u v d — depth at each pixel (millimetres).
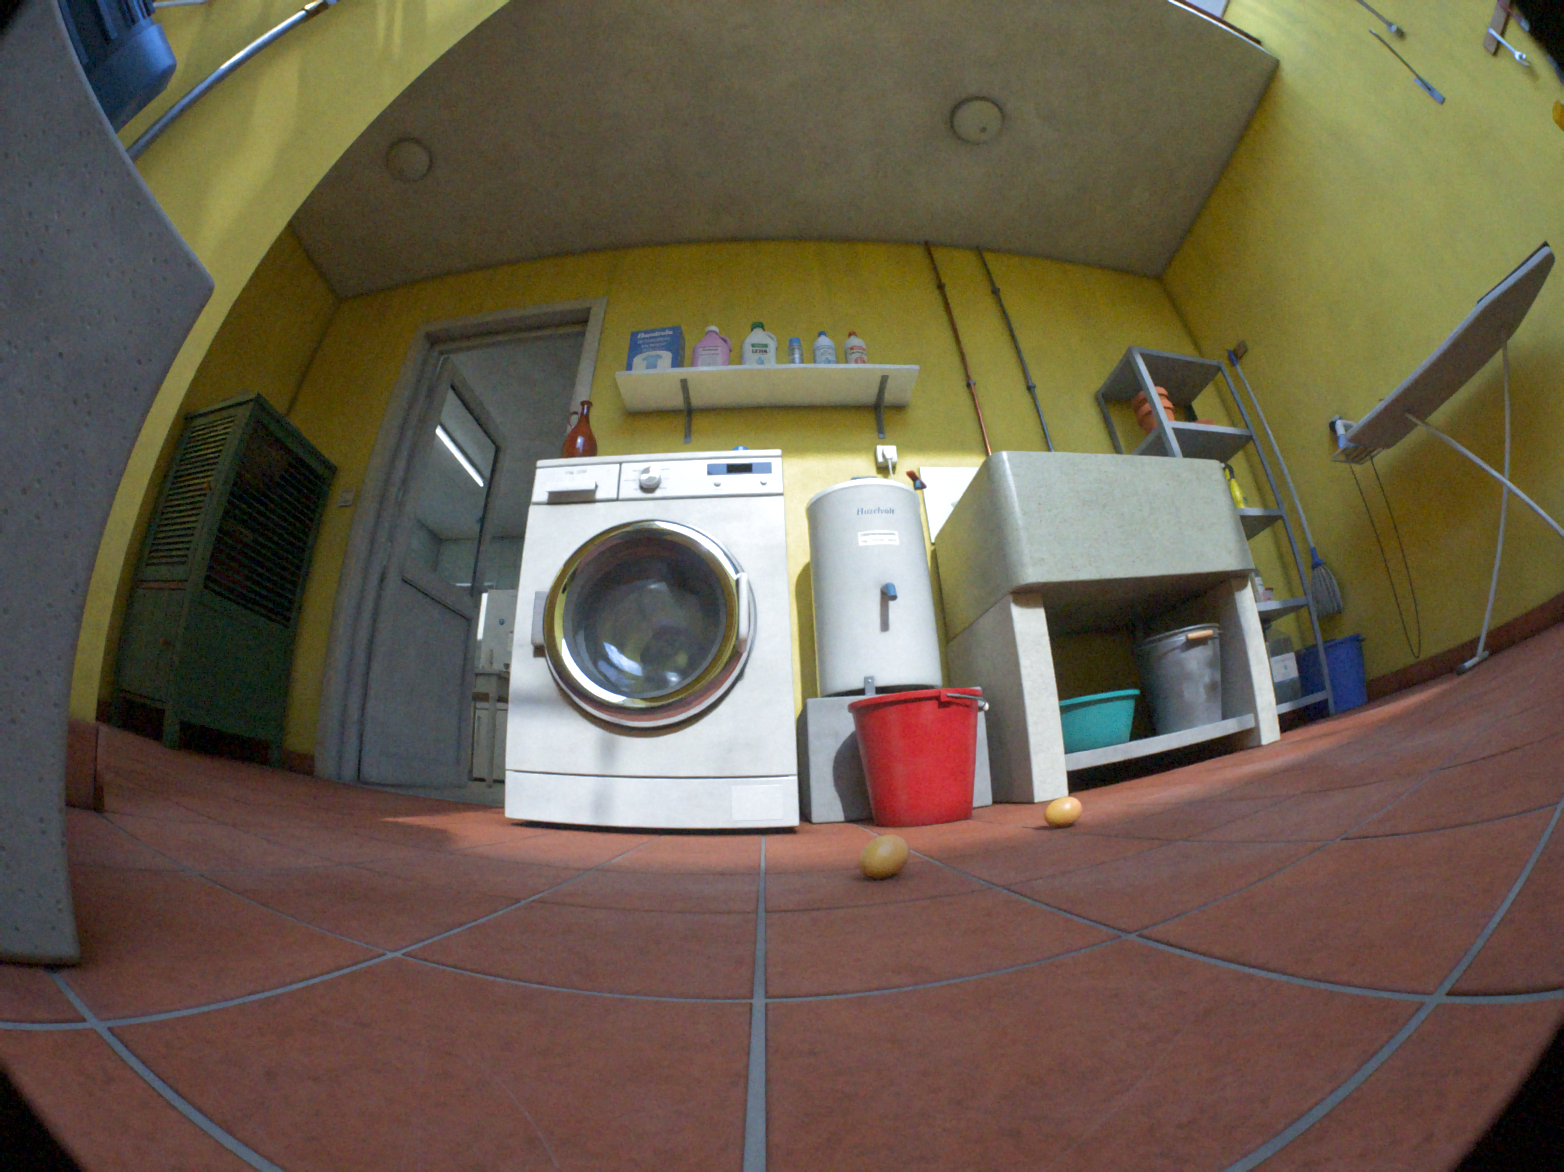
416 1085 100
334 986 150
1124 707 1268
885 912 376
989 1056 137
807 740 1314
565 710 1106
